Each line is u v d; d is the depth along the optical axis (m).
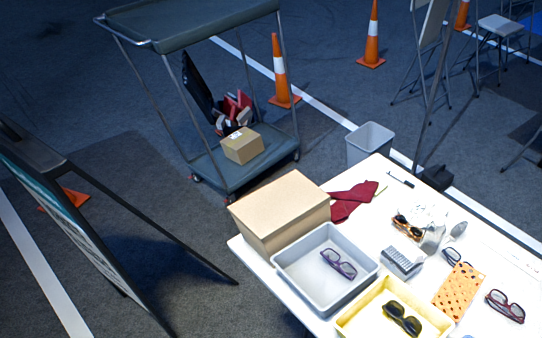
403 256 0.750
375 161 1.012
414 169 1.965
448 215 0.903
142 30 1.192
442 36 2.194
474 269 0.738
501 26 2.297
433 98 1.554
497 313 0.746
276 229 0.680
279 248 0.741
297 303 0.738
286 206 0.715
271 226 0.683
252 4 1.355
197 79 2.110
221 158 1.926
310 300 0.663
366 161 1.010
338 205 0.883
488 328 0.725
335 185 0.947
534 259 0.834
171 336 1.417
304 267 0.788
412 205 0.913
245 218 0.692
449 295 0.755
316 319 0.719
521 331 0.725
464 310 0.681
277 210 0.708
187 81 1.814
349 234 0.852
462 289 0.708
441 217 0.711
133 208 0.929
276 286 0.760
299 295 0.750
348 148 1.668
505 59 2.836
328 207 0.768
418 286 0.776
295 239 0.763
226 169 1.878
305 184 0.755
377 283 0.694
